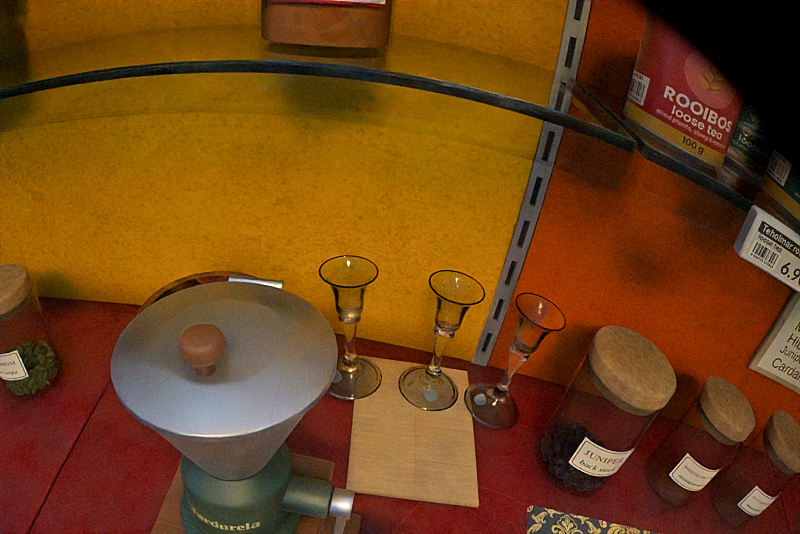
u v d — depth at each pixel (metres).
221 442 0.223
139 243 0.554
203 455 0.248
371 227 0.479
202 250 0.548
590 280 0.450
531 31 0.267
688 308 0.425
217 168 0.457
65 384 0.560
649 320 0.459
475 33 0.286
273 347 0.235
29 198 0.515
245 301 0.254
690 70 0.144
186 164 0.458
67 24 0.323
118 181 0.485
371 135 0.396
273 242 0.521
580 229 0.409
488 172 0.395
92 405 0.542
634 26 0.221
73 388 0.556
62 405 0.542
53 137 0.441
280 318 0.247
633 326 0.473
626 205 0.368
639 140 0.189
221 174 0.462
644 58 0.166
